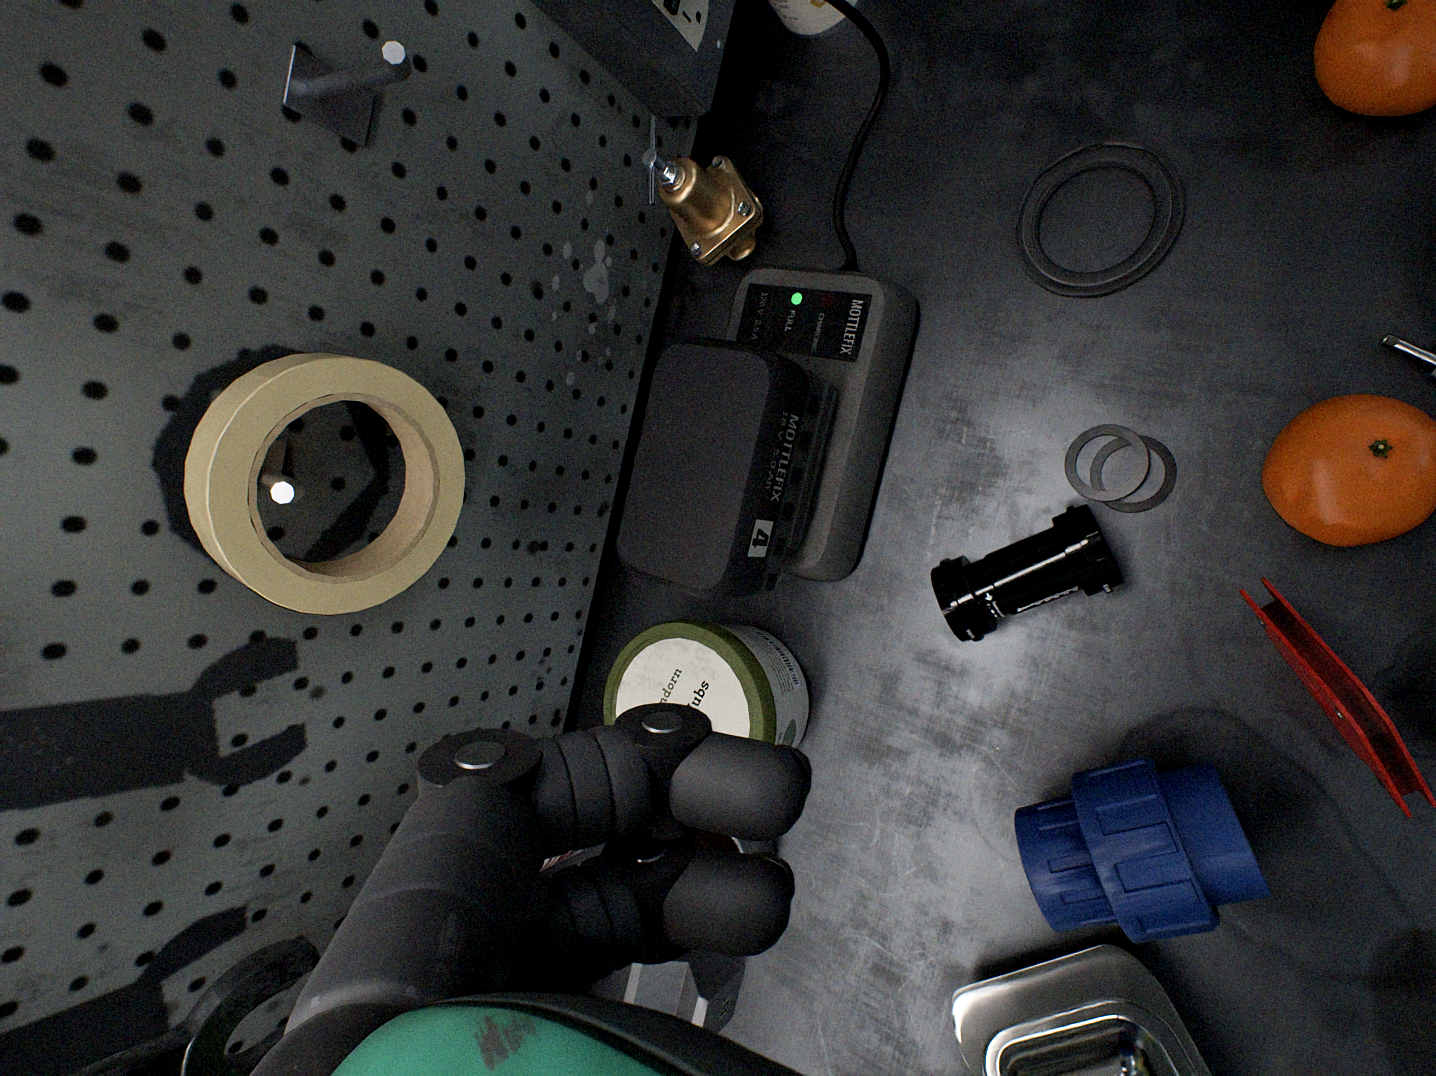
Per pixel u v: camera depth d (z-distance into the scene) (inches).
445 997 3.48
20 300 10.09
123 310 11.09
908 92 19.16
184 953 14.27
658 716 6.15
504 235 16.59
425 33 13.95
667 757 5.73
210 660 13.41
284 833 15.51
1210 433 15.72
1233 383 15.55
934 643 18.35
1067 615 16.93
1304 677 13.73
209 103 11.37
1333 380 14.74
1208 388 15.77
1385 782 12.72
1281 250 15.22
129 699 12.43
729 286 21.51
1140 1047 14.71
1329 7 14.94
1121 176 16.71
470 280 16.13
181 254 11.54
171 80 10.90
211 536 11.25
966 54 18.48
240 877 14.90
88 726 12.01
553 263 17.99
